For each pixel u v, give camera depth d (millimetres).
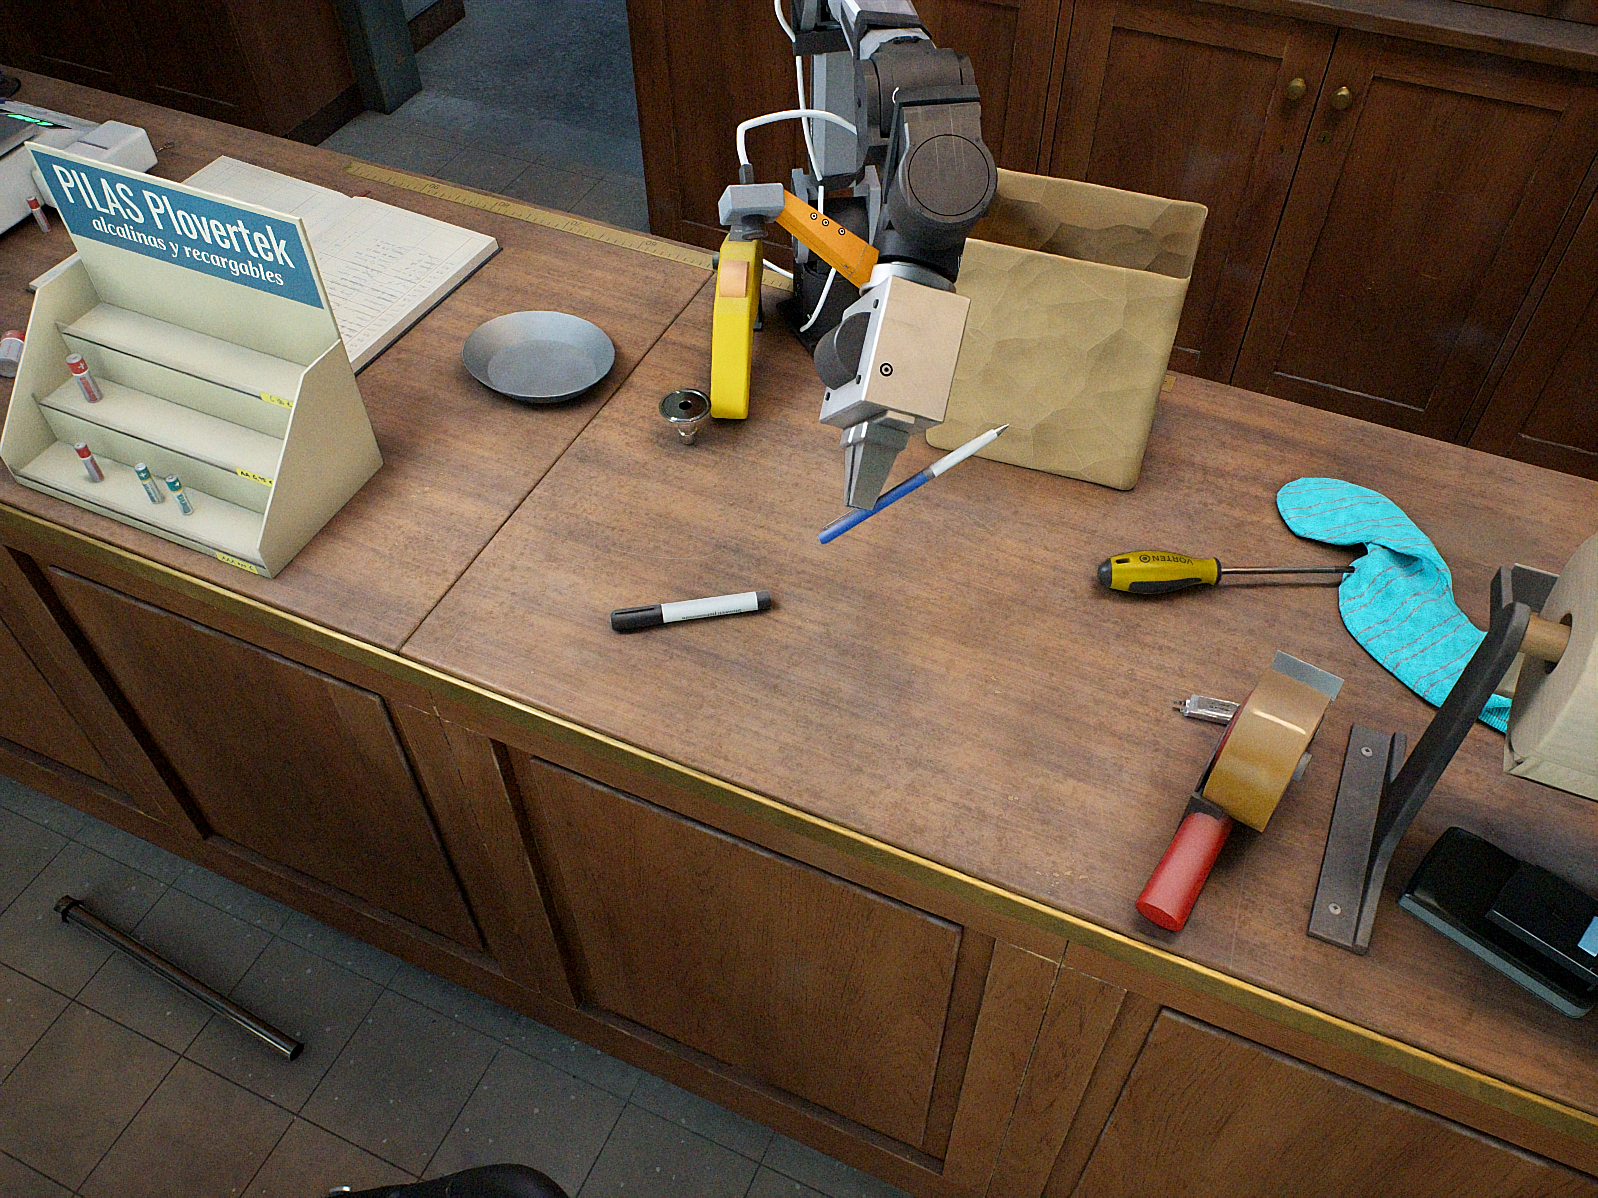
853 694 1081
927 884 1002
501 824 1332
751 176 829
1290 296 2415
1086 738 1051
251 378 1194
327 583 1166
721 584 1162
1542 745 760
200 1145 1744
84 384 1225
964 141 769
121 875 2010
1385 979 915
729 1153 1733
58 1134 1754
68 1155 1736
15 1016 1863
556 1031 1844
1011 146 2439
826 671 1097
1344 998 906
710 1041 1553
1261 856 980
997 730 1057
